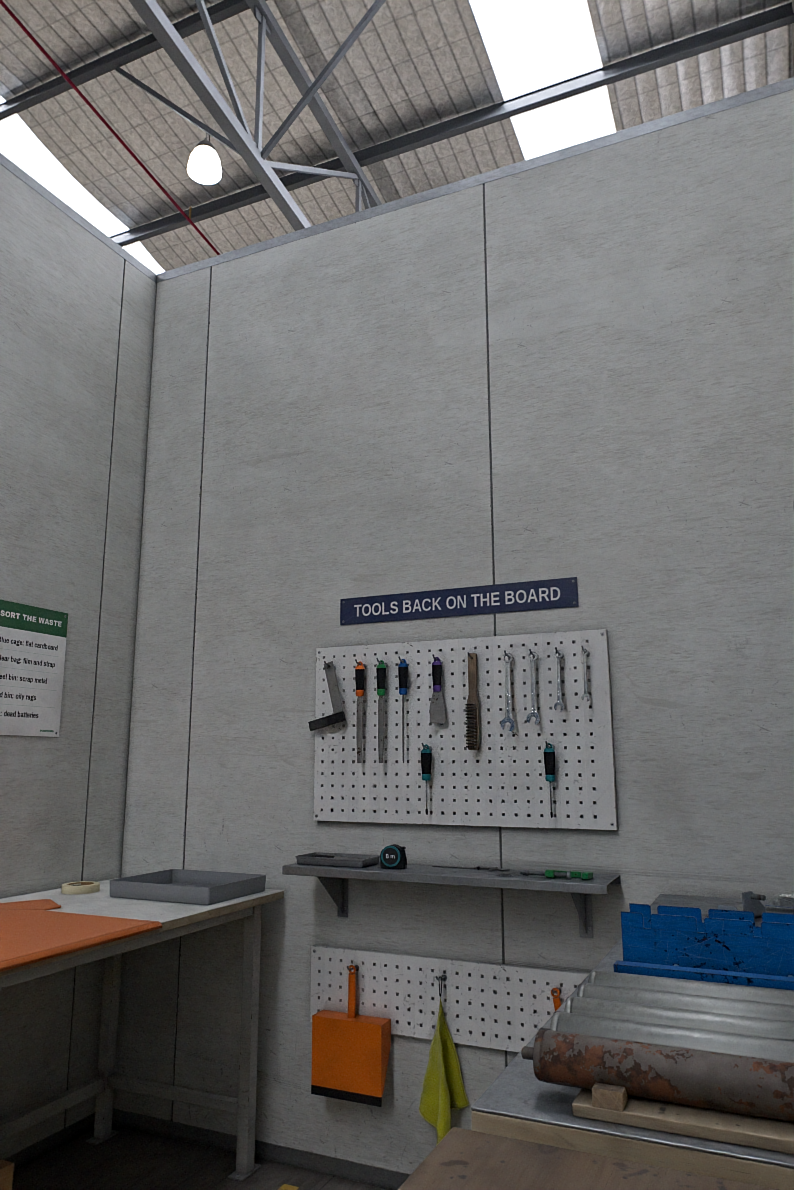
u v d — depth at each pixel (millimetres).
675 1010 953
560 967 2267
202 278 3299
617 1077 822
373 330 2906
